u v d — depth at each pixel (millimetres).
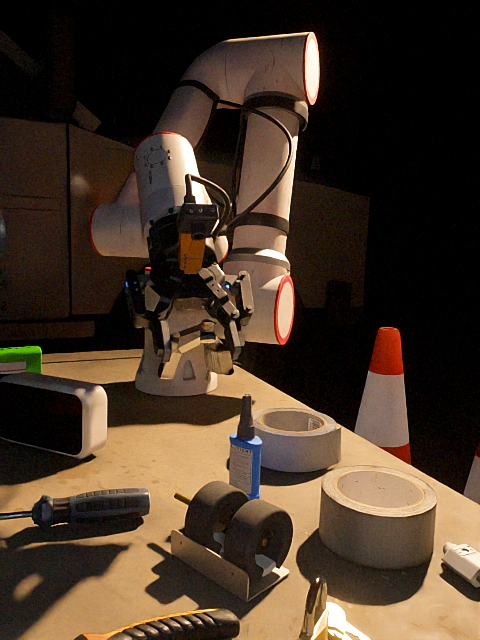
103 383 1012
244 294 601
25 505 557
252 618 403
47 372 1078
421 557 472
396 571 465
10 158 2104
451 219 7605
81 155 2208
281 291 889
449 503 589
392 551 461
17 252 2164
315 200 2659
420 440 2660
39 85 2097
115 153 2258
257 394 972
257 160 926
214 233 661
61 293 2254
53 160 2165
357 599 427
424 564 476
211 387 978
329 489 502
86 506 511
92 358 1195
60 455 683
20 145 2111
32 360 970
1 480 611
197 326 506
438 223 7578
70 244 2248
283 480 632
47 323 2260
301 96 938
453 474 2283
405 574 461
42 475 626
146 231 642
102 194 2263
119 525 524
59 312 2262
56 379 692
